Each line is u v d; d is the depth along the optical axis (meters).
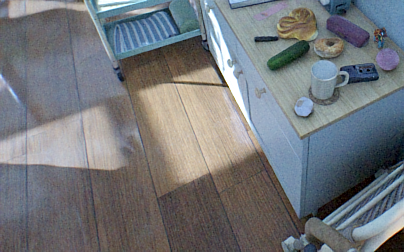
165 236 1.277
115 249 1.234
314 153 1.050
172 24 1.920
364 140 1.198
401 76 1.123
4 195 1.341
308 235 0.774
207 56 1.966
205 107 1.709
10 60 1.840
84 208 1.327
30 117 1.599
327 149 1.083
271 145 1.349
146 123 1.619
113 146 1.523
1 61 1.831
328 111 0.999
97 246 1.237
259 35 1.219
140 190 1.392
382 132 1.244
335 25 1.231
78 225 1.283
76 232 1.265
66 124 1.585
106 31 1.892
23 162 1.441
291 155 1.122
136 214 1.325
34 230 1.260
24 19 2.082
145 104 1.697
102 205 1.340
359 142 1.185
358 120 1.084
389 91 1.072
